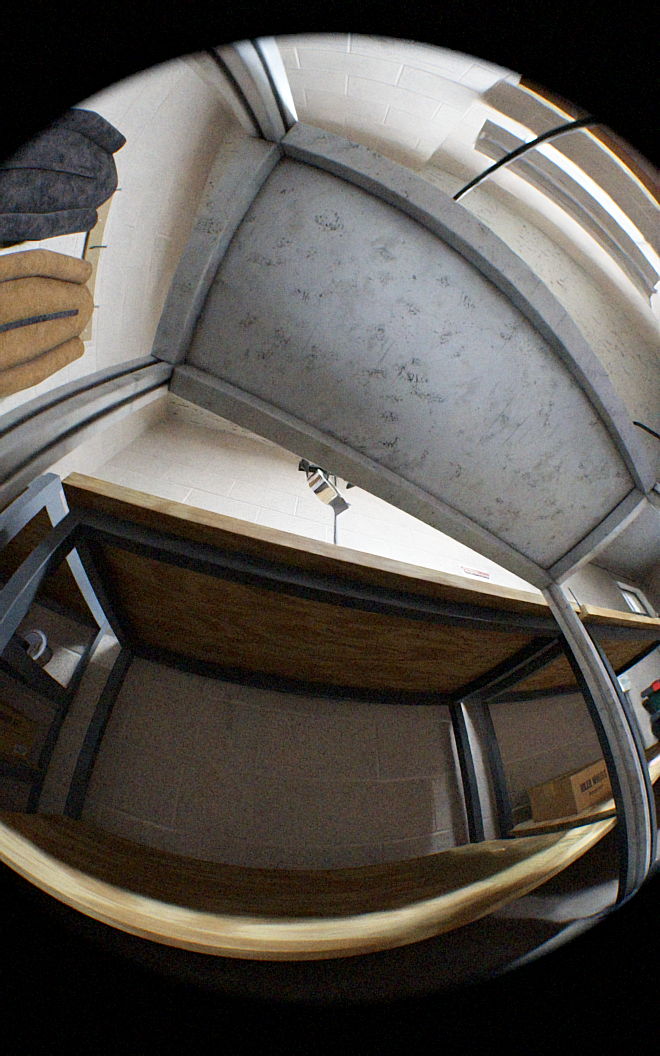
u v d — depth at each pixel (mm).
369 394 355
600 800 389
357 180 182
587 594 2111
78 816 314
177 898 162
